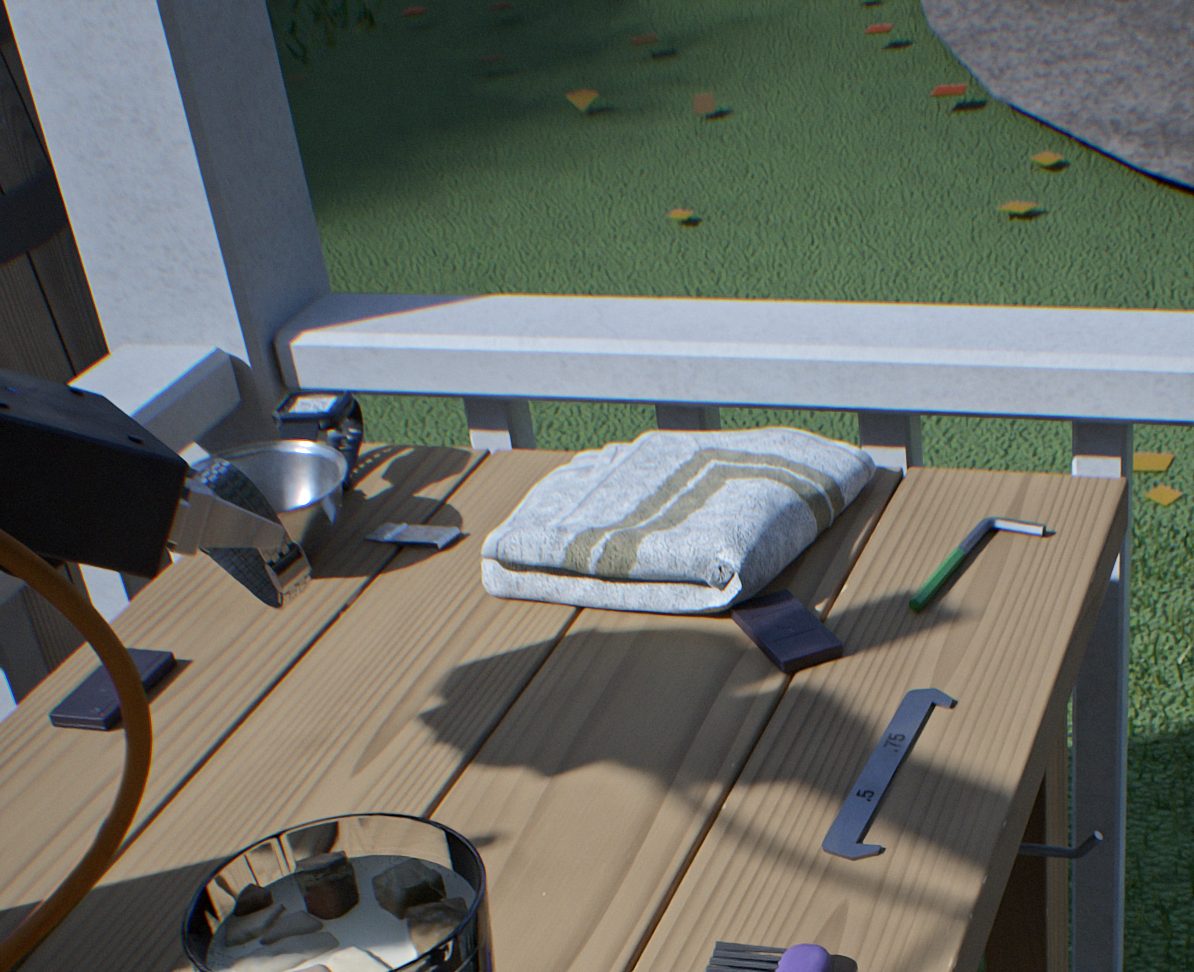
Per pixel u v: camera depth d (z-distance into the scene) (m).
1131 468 1.184
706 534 0.987
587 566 1.000
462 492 1.144
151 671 0.990
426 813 0.885
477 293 3.897
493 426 1.257
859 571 1.030
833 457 1.087
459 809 0.883
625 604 1.008
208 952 0.585
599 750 0.913
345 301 1.267
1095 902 1.362
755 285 3.809
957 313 1.168
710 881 0.826
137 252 1.202
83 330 1.428
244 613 1.048
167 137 1.149
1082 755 1.291
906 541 1.052
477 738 0.930
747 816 0.861
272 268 1.231
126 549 0.793
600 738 0.921
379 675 0.984
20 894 0.858
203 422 1.205
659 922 0.816
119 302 1.227
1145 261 3.752
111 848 0.590
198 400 1.197
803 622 0.976
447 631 1.014
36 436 0.752
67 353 1.412
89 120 1.155
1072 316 1.150
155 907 0.842
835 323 1.170
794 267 3.871
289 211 1.242
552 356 1.188
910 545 1.048
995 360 1.117
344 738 0.939
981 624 0.977
